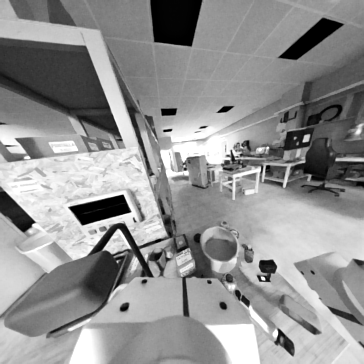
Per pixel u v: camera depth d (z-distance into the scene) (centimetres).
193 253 51.5
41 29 28.8
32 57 36.0
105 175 43.8
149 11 98.2
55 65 39.8
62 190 40.8
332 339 24.7
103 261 15.1
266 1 104.5
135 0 90.4
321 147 197.0
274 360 23.4
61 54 36.5
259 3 105.1
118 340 5.3
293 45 158.4
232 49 149.9
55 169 38.1
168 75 178.9
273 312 30.0
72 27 31.0
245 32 130.0
